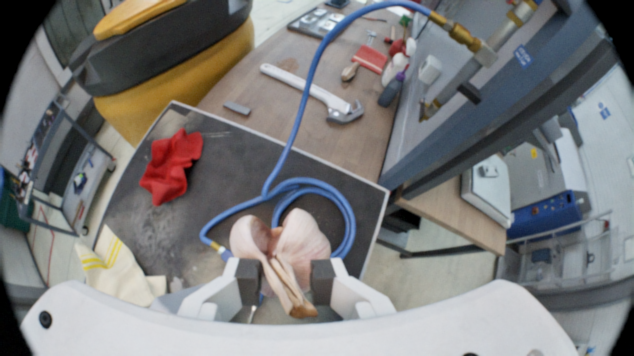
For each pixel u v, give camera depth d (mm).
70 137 814
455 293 1497
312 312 73
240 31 638
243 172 431
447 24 163
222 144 439
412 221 1213
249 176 431
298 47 762
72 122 553
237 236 100
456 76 230
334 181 467
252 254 96
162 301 170
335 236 430
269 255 108
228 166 428
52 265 662
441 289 1483
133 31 260
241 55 724
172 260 344
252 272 81
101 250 292
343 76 700
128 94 456
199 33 445
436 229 1637
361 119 691
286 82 674
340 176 473
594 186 724
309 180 416
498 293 54
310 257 102
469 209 684
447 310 51
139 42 307
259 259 93
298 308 71
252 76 663
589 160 812
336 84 723
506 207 649
